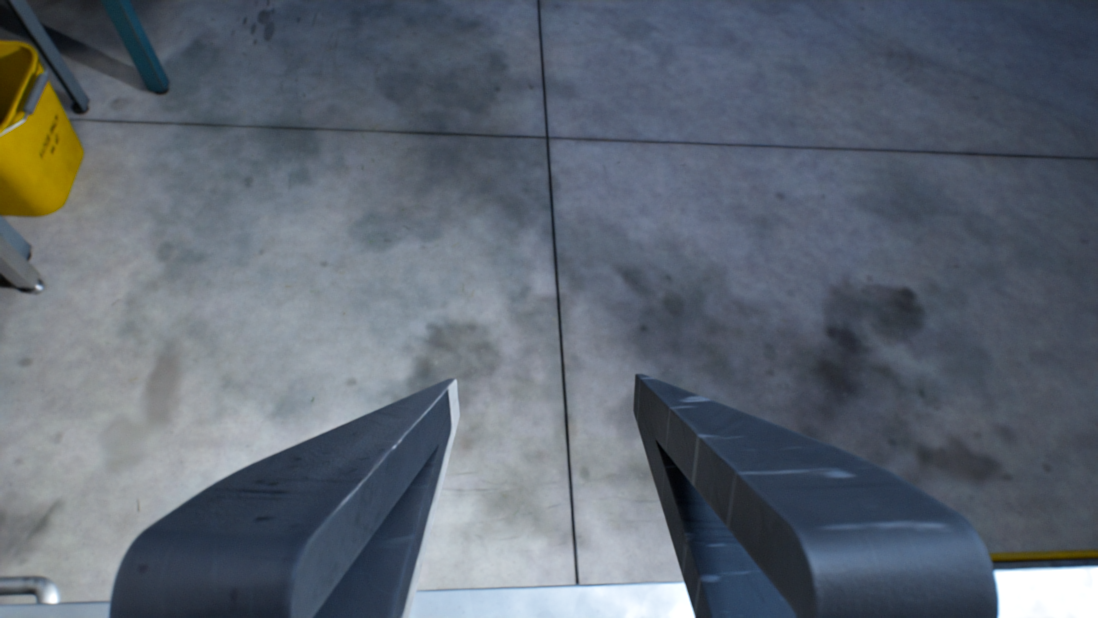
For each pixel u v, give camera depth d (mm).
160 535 73
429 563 1190
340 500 82
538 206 1606
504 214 1585
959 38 2097
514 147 1691
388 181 1598
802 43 2008
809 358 1474
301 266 1461
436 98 1747
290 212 1527
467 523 1230
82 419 1253
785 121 1835
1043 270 1665
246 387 1315
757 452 94
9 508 1166
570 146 1712
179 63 1718
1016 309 1597
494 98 1768
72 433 1239
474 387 1362
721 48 1960
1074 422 1462
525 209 1598
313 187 1568
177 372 1316
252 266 1449
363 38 1830
